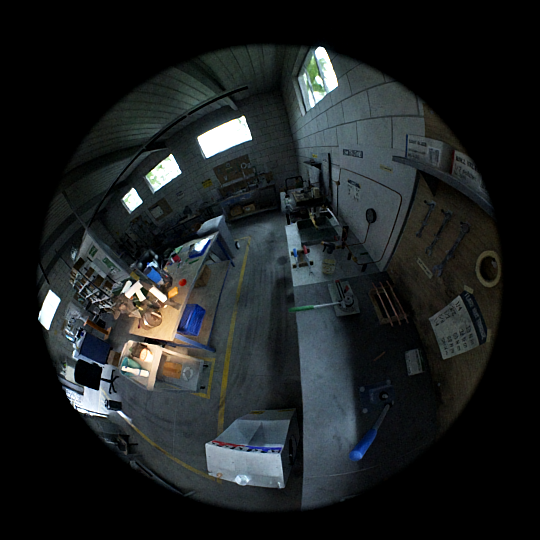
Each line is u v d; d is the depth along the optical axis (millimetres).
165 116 1245
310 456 296
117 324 2717
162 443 788
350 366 514
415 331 481
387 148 393
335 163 1108
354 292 744
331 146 1029
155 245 5107
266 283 2170
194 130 2359
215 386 1330
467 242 175
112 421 827
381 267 797
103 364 1694
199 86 830
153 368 816
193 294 2186
